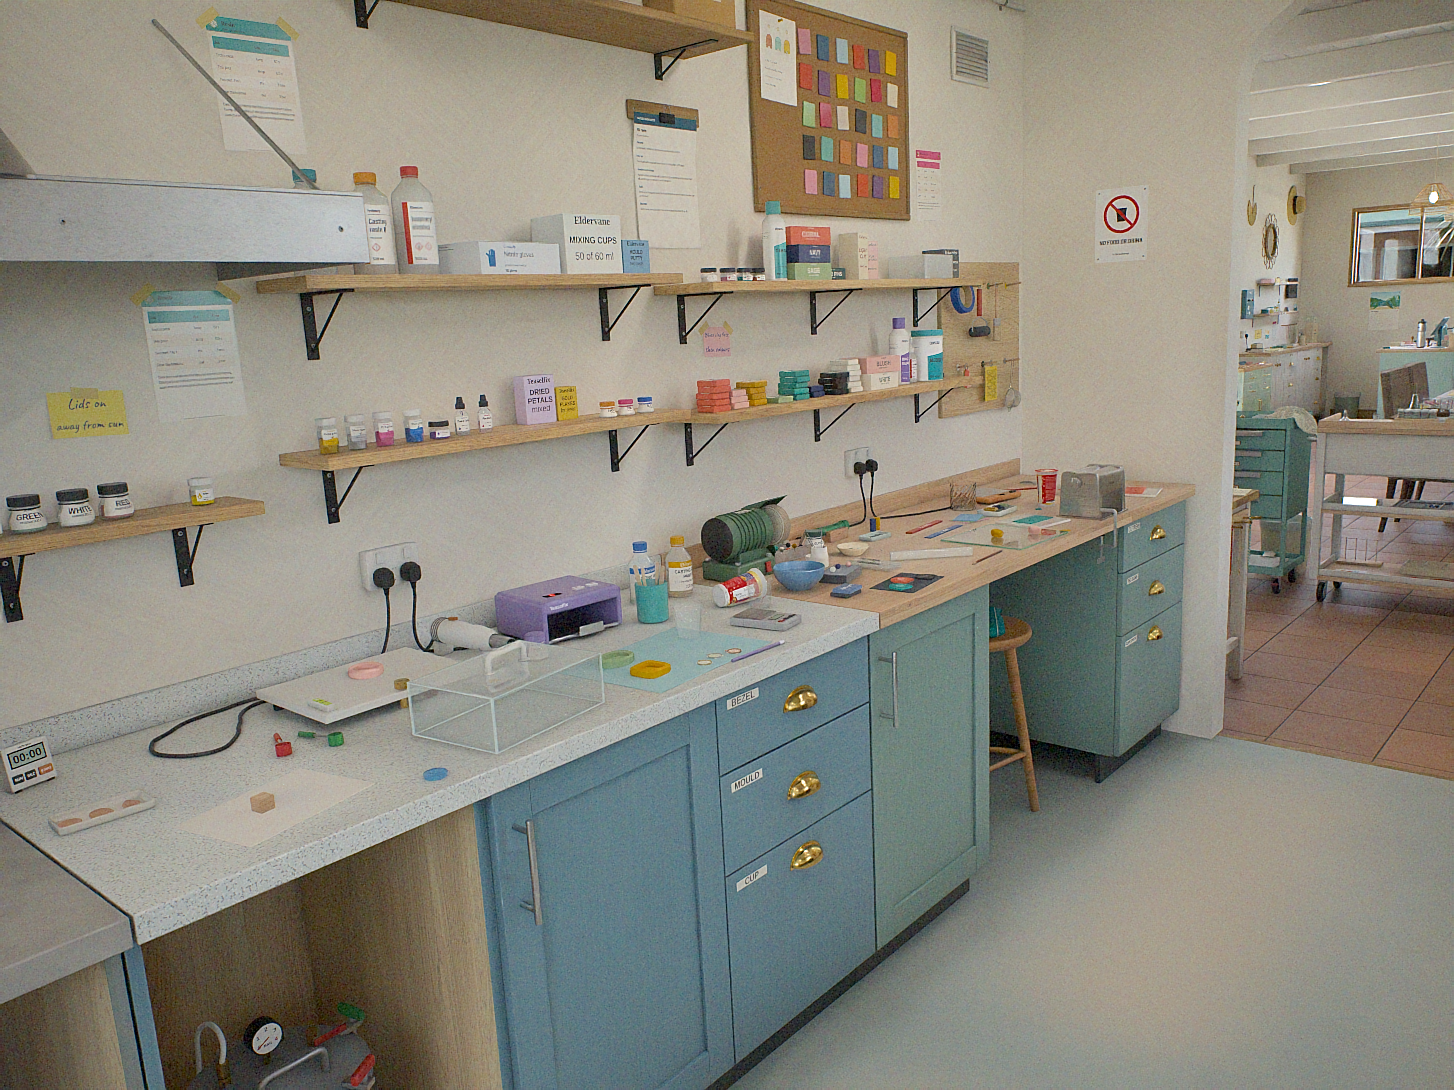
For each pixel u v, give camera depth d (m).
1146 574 3.576
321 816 1.489
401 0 2.079
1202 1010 2.442
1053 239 3.959
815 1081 2.277
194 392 1.884
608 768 1.838
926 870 2.695
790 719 2.205
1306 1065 2.253
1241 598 4.448
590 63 2.457
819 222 3.127
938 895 2.736
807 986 2.342
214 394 1.909
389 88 2.100
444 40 2.178
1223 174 3.560
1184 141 3.617
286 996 2.098
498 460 2.374
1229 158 3.540
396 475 2.192
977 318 3.738
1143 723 3.686
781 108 2.940
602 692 1.876
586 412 2.546
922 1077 2.273
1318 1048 2.301
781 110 2.940
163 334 1.837
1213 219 3.604
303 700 1.859
